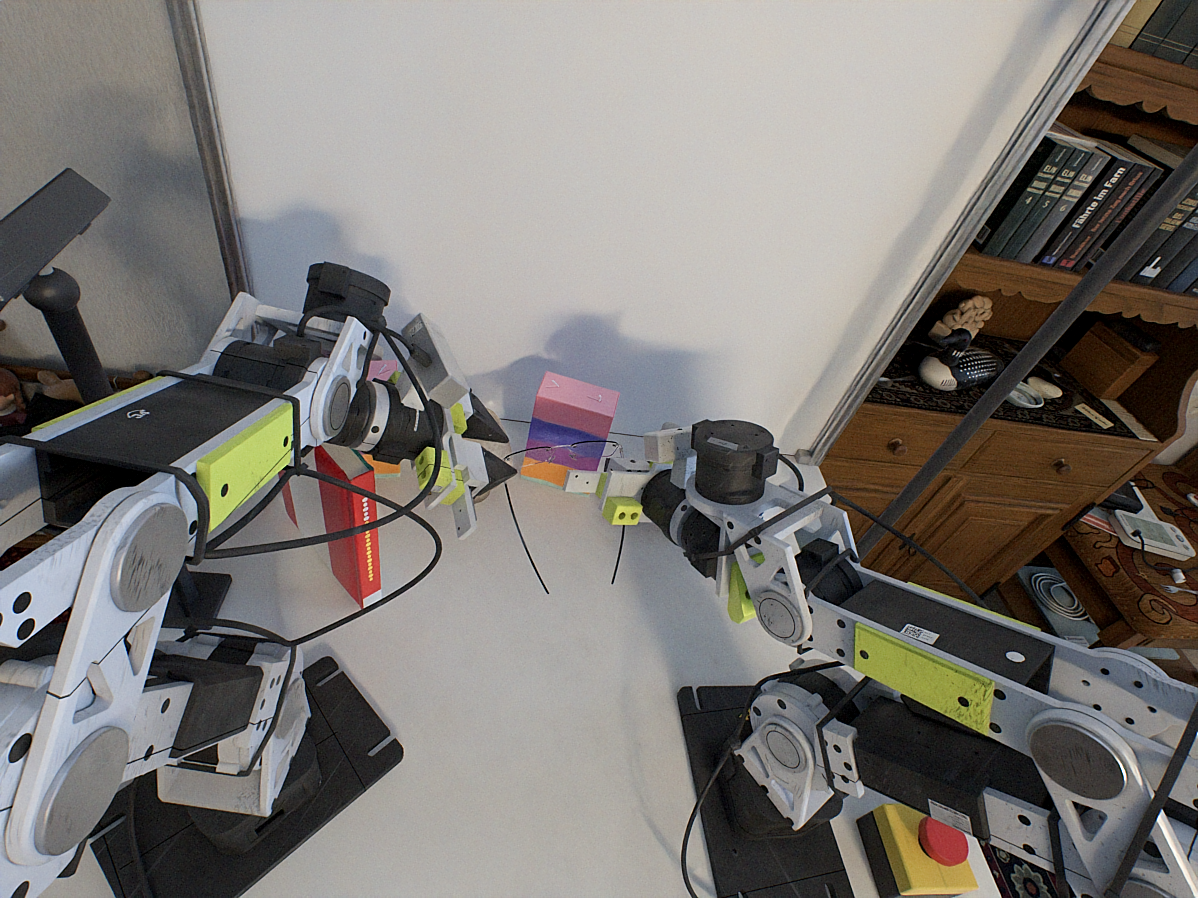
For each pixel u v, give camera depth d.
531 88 0.608
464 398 0.581
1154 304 1.178
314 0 0.550
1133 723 0.350
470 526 0.509
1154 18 0.847
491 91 0.608
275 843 0.493
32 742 0.201
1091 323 1.550
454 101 0.613
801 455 0.981
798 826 0.516
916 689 0.386
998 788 0.376
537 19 0.568
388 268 0.735
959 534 1.542
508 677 0.641
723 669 0.702
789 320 0.818
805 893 0.551
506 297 0.771
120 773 0.239
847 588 0.462
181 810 0.495
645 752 0.618
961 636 0.389
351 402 0.474
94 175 1.163
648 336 0.824
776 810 0.532
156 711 0.275
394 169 0.655
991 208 0.701
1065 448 1.348
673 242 0.731
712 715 0.650
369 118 0.619
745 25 0.580
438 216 0.694
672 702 0.661
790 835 0.576
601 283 0.764
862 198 0.705
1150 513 1.715
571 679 0.655
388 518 0.346
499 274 0.748
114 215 1.218
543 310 0.787
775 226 0.724
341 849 0.509
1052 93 0.621
